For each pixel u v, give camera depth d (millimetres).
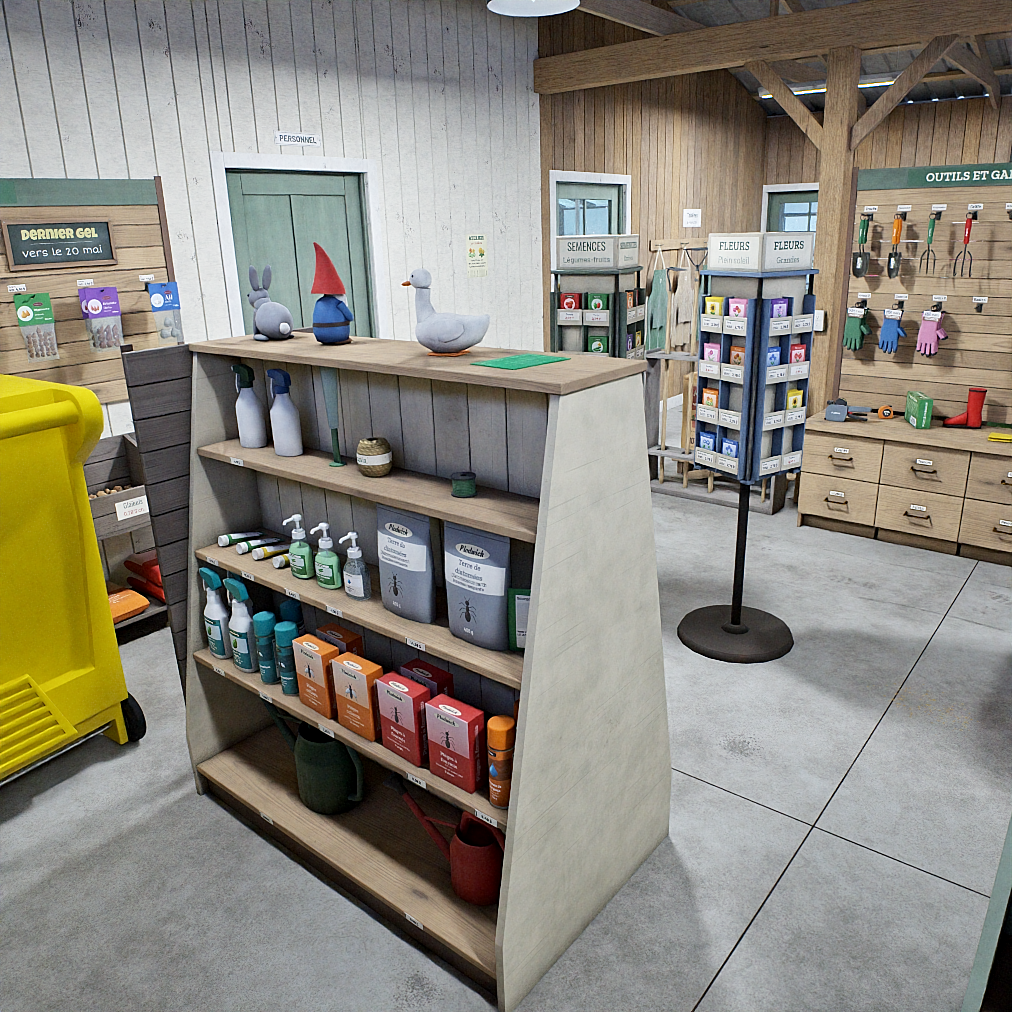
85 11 3271
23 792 2611
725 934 2013
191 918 2106
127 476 3792
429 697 1886
